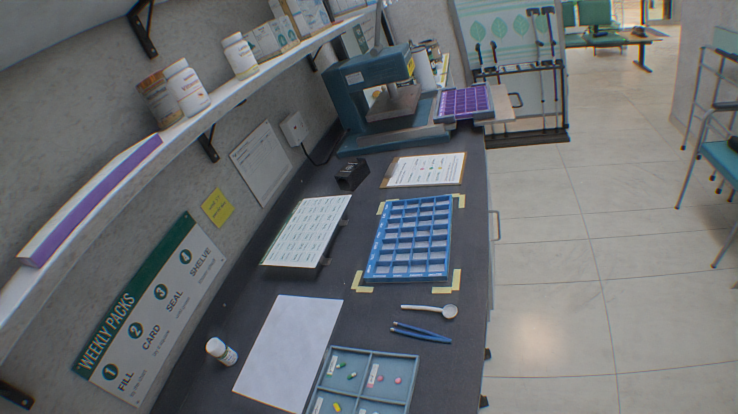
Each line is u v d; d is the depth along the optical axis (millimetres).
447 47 2198
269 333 637
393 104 1059
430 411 414
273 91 947
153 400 504
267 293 736
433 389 440
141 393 479
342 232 813
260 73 560
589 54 3351
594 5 2538
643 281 1148
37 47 305
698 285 971
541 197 1833
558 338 1172
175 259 609
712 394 655
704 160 1418
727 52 934
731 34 895
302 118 1029
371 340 548
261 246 853
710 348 769
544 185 1900
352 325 587
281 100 985
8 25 200
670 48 2822
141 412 471
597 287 1253
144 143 370
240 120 815
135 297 510
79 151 419
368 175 981
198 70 673
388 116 1034
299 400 496
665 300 1025
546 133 2270
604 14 2554
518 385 1101
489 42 2033
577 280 1331
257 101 879
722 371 683
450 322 519
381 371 490
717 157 899
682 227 1213
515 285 1466
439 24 2084
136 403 463
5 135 291
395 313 575
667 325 946
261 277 790
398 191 863
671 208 1328
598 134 2068
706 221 1149
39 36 281
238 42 539
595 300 1213
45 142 357
